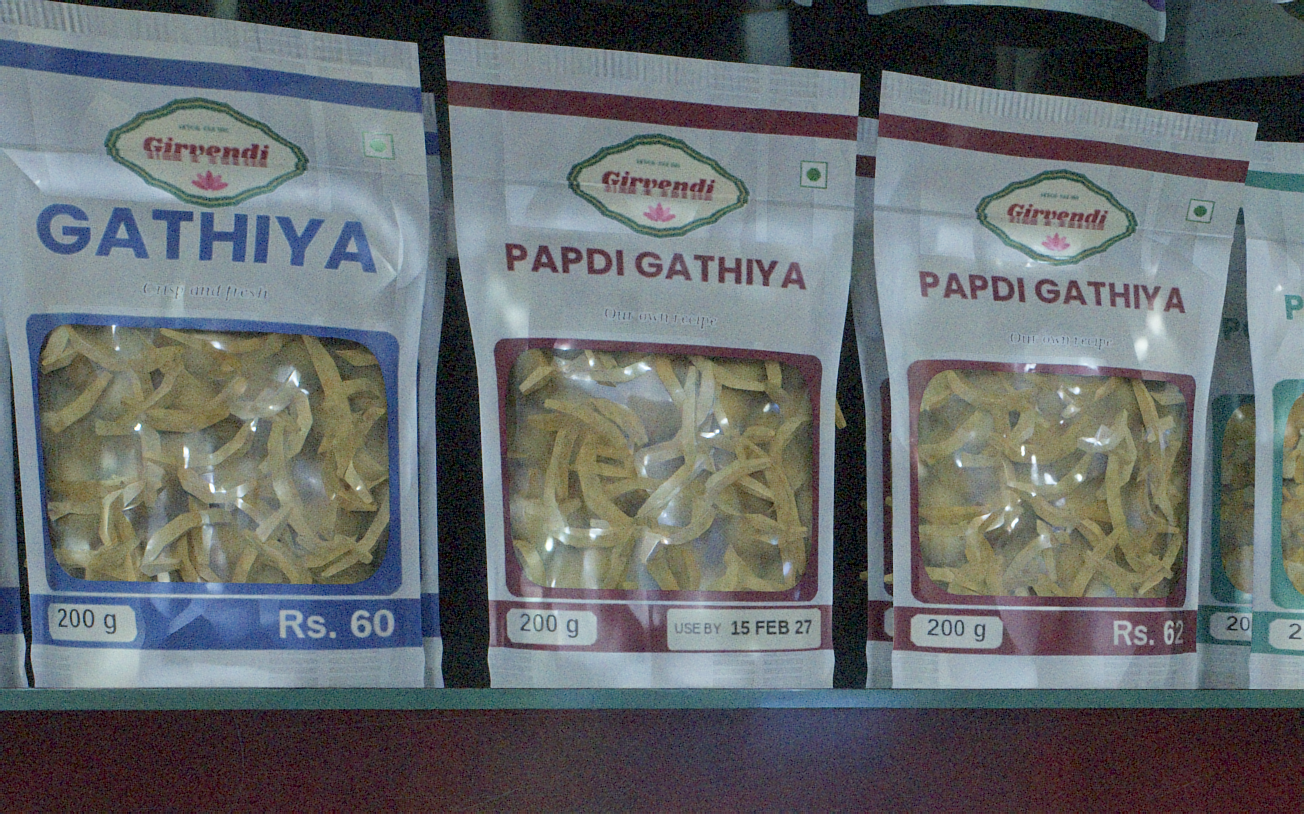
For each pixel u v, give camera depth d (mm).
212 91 586
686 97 622
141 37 571
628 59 612
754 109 630
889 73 638
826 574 678
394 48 584
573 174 629
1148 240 690
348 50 582
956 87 642
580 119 620
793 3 713
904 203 664
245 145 598
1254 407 776
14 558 662
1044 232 679
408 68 589
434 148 663
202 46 576
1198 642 800
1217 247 695
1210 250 695
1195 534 715
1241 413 777
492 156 620
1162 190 679
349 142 602
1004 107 648
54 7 561
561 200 632
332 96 591
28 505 599
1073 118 656
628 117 622
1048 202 674
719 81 622
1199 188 679
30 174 587
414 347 626
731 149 635
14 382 592
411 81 592
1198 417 708
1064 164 666
